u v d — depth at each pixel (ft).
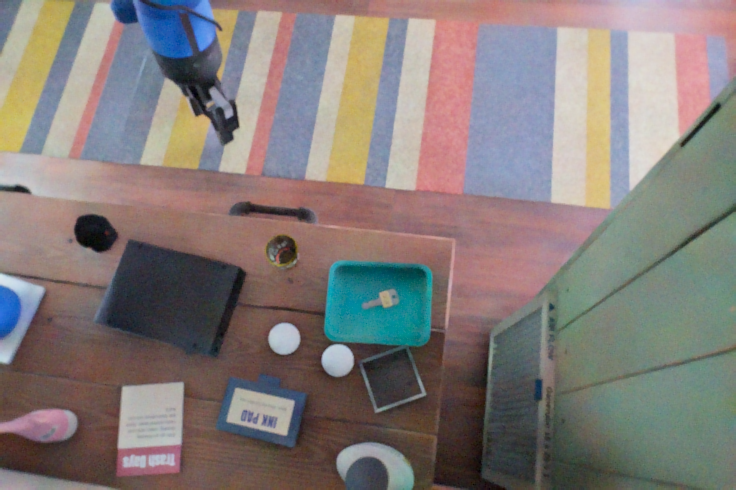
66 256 2.908
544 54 6.150
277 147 6.075
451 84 6.133
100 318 2.648
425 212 5.678
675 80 5.896
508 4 6.426
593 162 5.676
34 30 6.944
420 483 2.398
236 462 2.496
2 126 6.507
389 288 2.679
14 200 3.049
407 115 6.056
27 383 2.705
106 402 2.639
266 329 2.684
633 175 5.591
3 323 2.696
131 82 6.543
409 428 2.478
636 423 2.164
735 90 1.698
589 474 2.651
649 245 2.222
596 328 2.784
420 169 5.830
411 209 5.703
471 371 5.123
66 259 2.903
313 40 6.501
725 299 1.616
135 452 2.543
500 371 4.818
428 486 2.391
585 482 2.697
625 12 6.244
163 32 1.871
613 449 2.378
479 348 5.184
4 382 2.717
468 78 6.139
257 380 2.553
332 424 2.511
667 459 1.873
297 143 6.068
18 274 2.902
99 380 2.678
